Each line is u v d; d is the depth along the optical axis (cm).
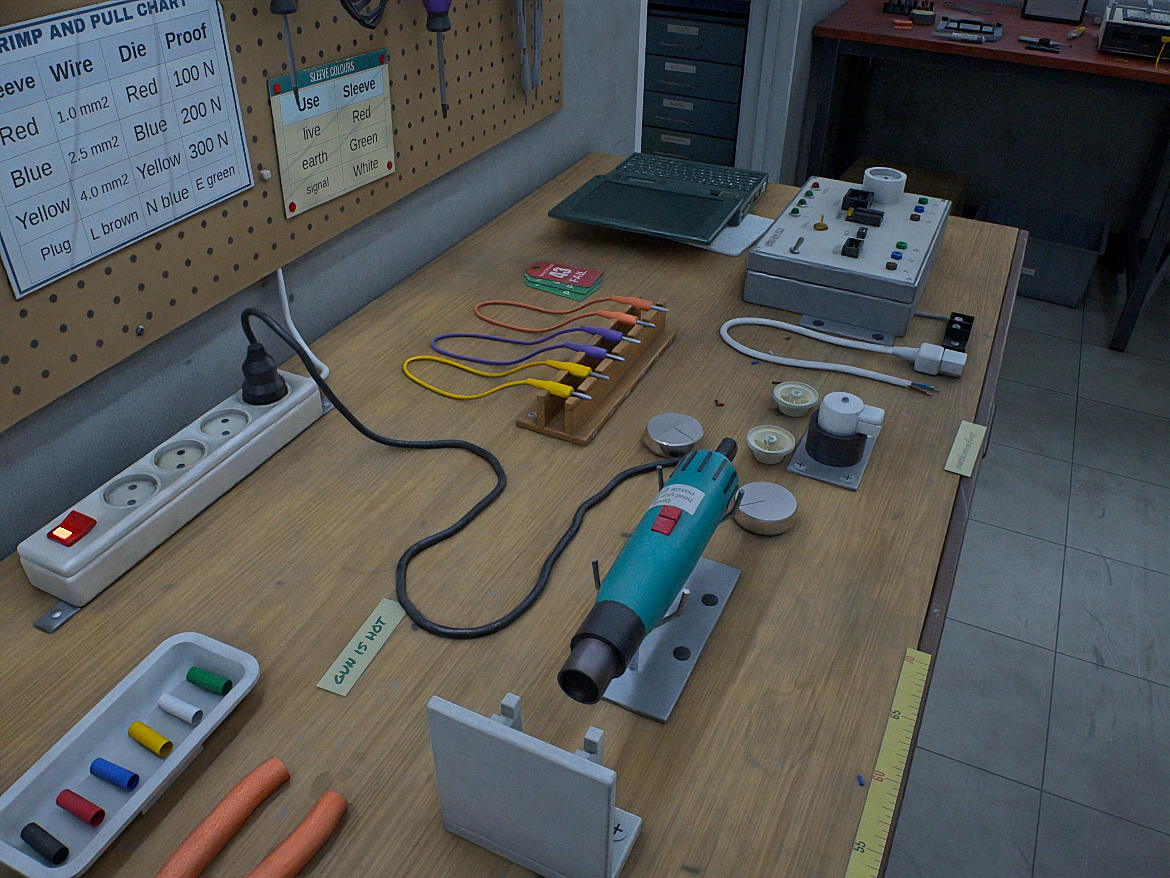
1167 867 136.8
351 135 90.3
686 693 59.4
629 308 93.4
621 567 55.4
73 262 66.1
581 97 136.7
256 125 78.9
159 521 68.7
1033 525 202.0
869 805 52.8
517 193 126.9
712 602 65.2
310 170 86.4
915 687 59.8
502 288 105.5
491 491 74.9
